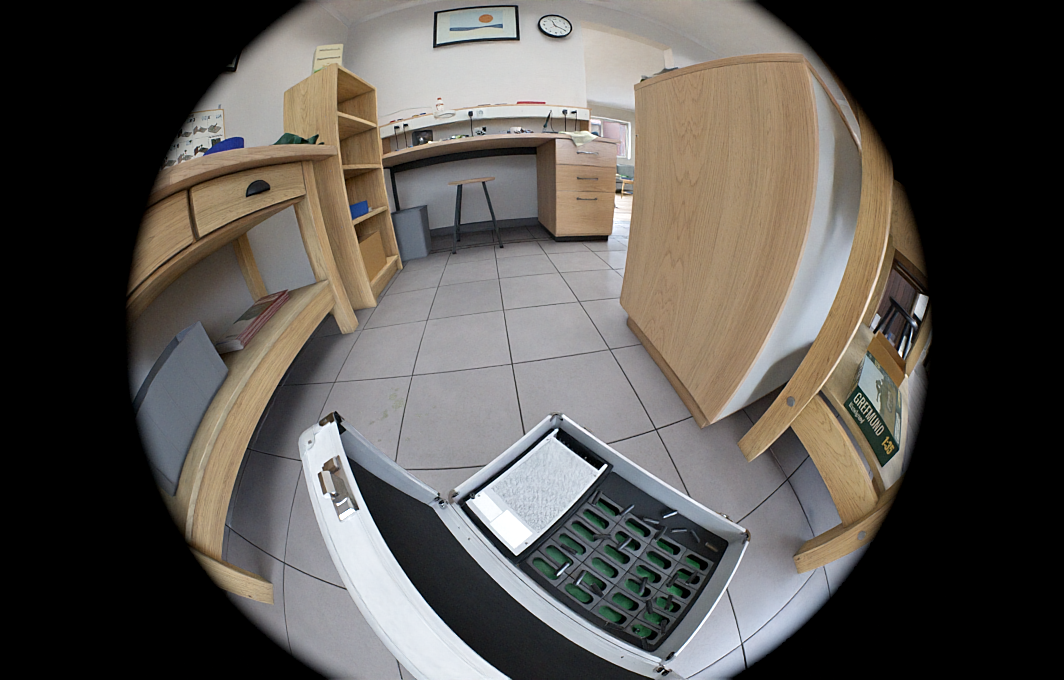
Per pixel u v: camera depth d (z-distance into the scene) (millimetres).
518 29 952
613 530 310
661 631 131
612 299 996
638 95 416
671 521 302
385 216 1208
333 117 504
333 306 791
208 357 234
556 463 407
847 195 129
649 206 559
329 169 636
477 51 1080
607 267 1279
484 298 1037
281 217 826
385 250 1329
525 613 158
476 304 999
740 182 267
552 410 578
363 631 123
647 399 582
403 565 104
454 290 1116
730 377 378
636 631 155
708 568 205
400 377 676
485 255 1493
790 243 208
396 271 1395
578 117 1424
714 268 392
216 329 440
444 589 113
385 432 520
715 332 415
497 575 220
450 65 1131
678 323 538
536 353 747
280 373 450
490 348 774
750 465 371
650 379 635
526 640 95
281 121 538
